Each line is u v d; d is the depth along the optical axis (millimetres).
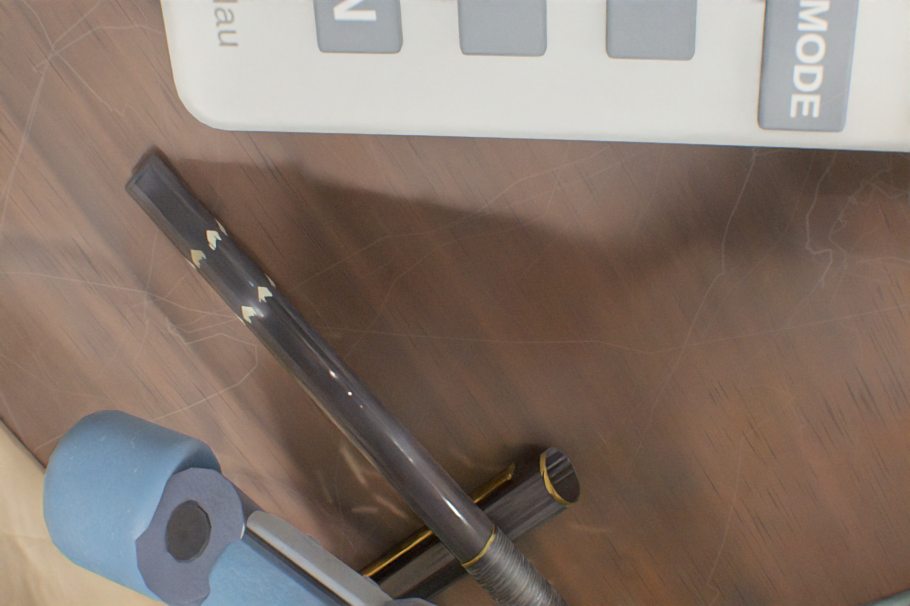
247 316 235
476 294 240
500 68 194
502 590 251
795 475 252
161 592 157
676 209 225
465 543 248
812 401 242
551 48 191
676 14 183
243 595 153
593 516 265
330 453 266
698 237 227
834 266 226
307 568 153
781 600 270
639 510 262
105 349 260
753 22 184
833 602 268
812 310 232
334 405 240
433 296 242
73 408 270
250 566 154
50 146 236
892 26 181
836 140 192
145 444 165
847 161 215
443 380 252
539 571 275
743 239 226
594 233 230
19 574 264
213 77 201
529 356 246
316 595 150
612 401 249
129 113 230
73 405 269
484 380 250
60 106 231
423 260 238
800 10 180
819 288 229
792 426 246
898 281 226
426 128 201
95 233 245
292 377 257
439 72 195
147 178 228
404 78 197
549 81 193
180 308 252
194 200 232
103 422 169
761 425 247
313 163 230
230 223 239
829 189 218
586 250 232
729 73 189
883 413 241
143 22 220
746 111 191
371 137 226
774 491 255
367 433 241
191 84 202
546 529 269
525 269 236
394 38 191
